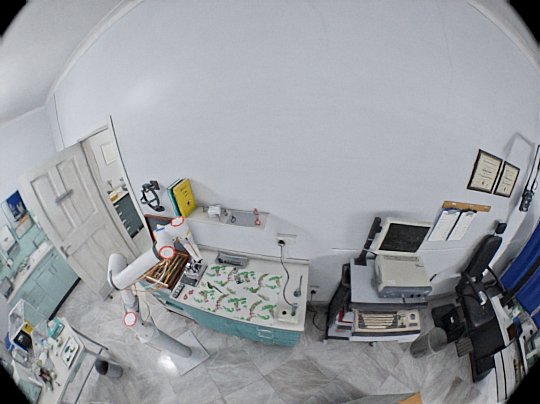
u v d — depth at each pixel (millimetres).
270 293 1156
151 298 1768
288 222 1186
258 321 971
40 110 913
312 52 623
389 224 838
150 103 898
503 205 610
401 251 906
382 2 355
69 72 736
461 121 541
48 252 1139
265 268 1356
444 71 443
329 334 1321
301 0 465
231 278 1276
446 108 550
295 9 502
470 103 455
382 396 564
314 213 1105
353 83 662
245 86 777
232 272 1326
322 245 1240
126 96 883
